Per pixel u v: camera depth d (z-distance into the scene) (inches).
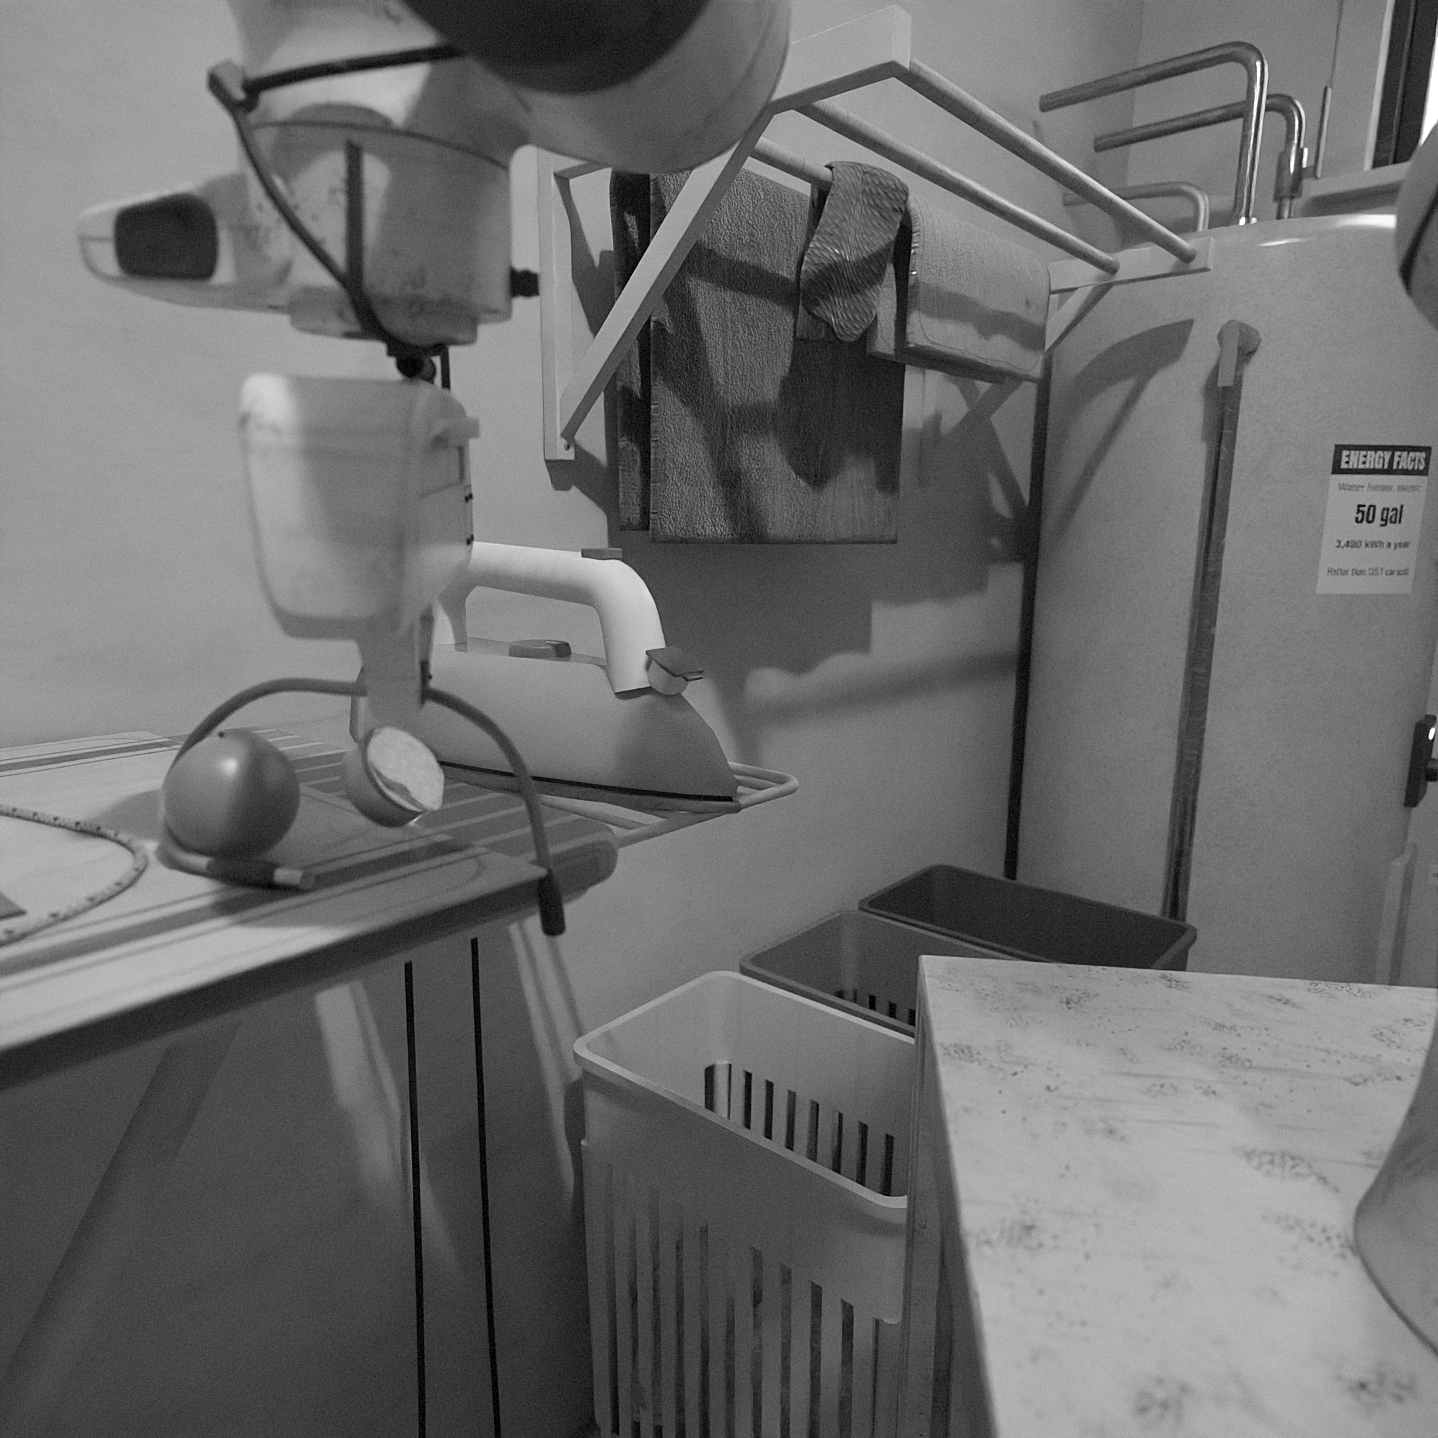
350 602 11.39
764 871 47.58
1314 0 60.93
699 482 35.20
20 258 23.00
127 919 13.74
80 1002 11.32
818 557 47.57
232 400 26.77
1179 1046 17.95
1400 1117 15.93
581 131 12.32
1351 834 50.00
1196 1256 12.80
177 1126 20.02
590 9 9.17
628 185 33.33
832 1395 31.37
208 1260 29.41
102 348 24.40
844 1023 39.41
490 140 13.14
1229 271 46.25
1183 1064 17.35
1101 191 35.51
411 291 12.75
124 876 14.87
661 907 42.34
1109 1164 14.59
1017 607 64.69
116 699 25.60
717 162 28.34
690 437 34.50
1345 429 46.01
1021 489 62.88
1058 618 55.49
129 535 25.34
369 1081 32.67
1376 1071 17.26
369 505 11.23
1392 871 51.83
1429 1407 10.73
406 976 31.13
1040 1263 12.62
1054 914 53.38
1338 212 61.44
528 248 33.12
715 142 13.59
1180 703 50.07
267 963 12.51
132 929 13.38
